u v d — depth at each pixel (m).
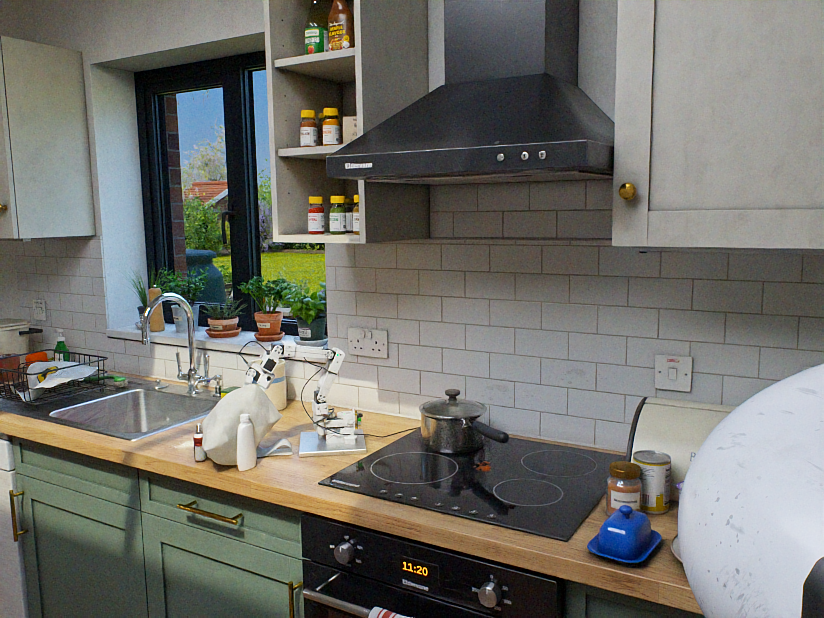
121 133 2.838
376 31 1.741
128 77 2.851
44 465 2.178
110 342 2.837
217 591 1.840
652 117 1.381
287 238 1.881
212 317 2.643
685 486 0.262
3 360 2.668
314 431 2.025
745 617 0.205
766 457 0.227
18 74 2.506
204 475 1.737
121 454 1.896
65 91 2.661
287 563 1.686
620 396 1.804
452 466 1.716
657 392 1.755
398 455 1.799
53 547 2.211
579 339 1.840
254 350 2.423
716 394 1.685
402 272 2.091
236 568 1.791
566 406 1.882
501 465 1.718
